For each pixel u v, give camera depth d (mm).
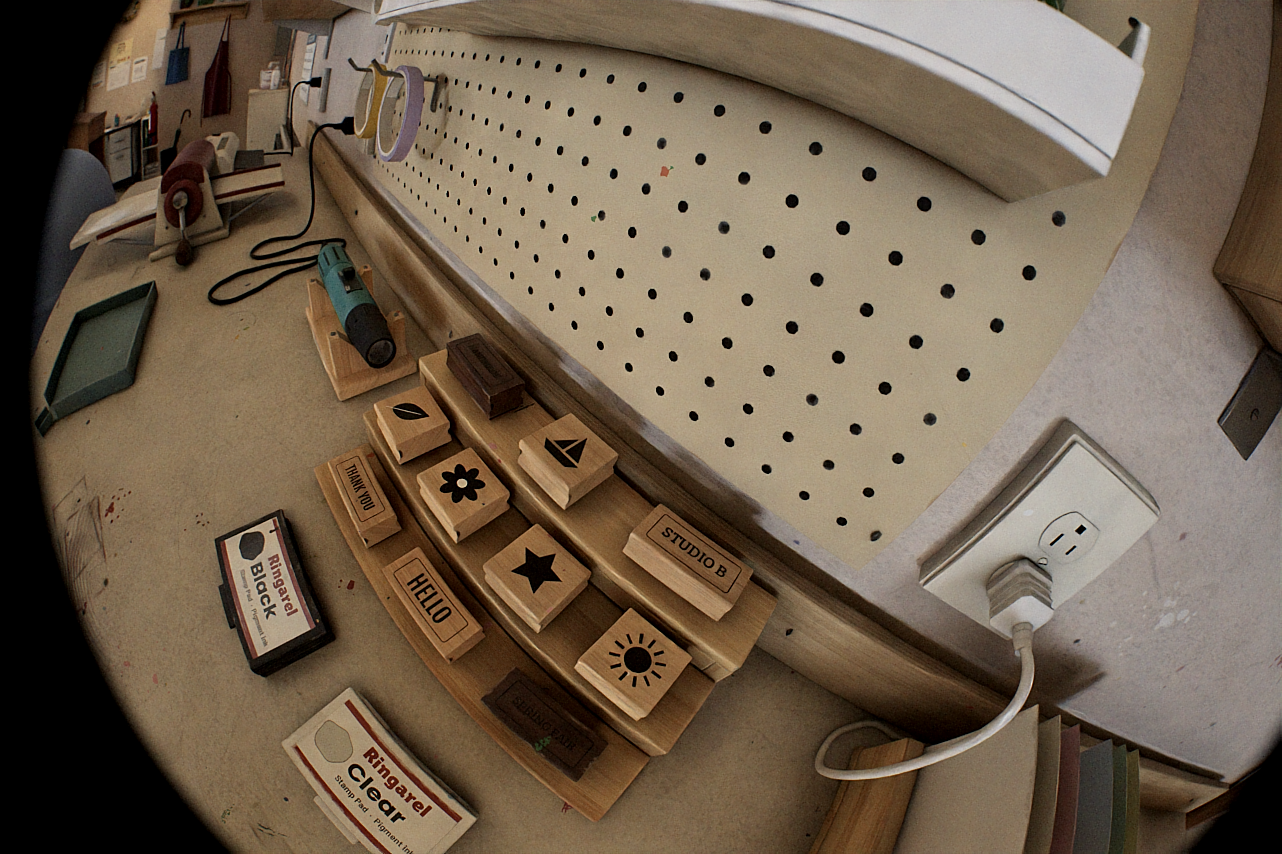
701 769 172
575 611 202
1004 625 134
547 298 265
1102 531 126
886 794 135
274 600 121
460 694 153
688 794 155
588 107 201
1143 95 72
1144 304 110
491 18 140
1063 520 137
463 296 335
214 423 173
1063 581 142
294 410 238
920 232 143
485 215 279
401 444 211
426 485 197
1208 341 91
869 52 60
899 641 208
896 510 183
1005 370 140
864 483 188
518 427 258
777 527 252
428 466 233
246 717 61
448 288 335
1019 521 150
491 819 104
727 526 248
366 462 214
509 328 338
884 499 185
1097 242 105
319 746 77
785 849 130
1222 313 83
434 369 264
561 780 135
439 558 214
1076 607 155
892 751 167
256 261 330
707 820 142
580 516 224
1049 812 62
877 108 103
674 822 137
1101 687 146
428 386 268
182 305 207
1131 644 132
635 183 202
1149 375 115
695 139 178
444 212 313
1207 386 95
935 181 133
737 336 200
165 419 133
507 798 119
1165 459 115
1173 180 85
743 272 188
